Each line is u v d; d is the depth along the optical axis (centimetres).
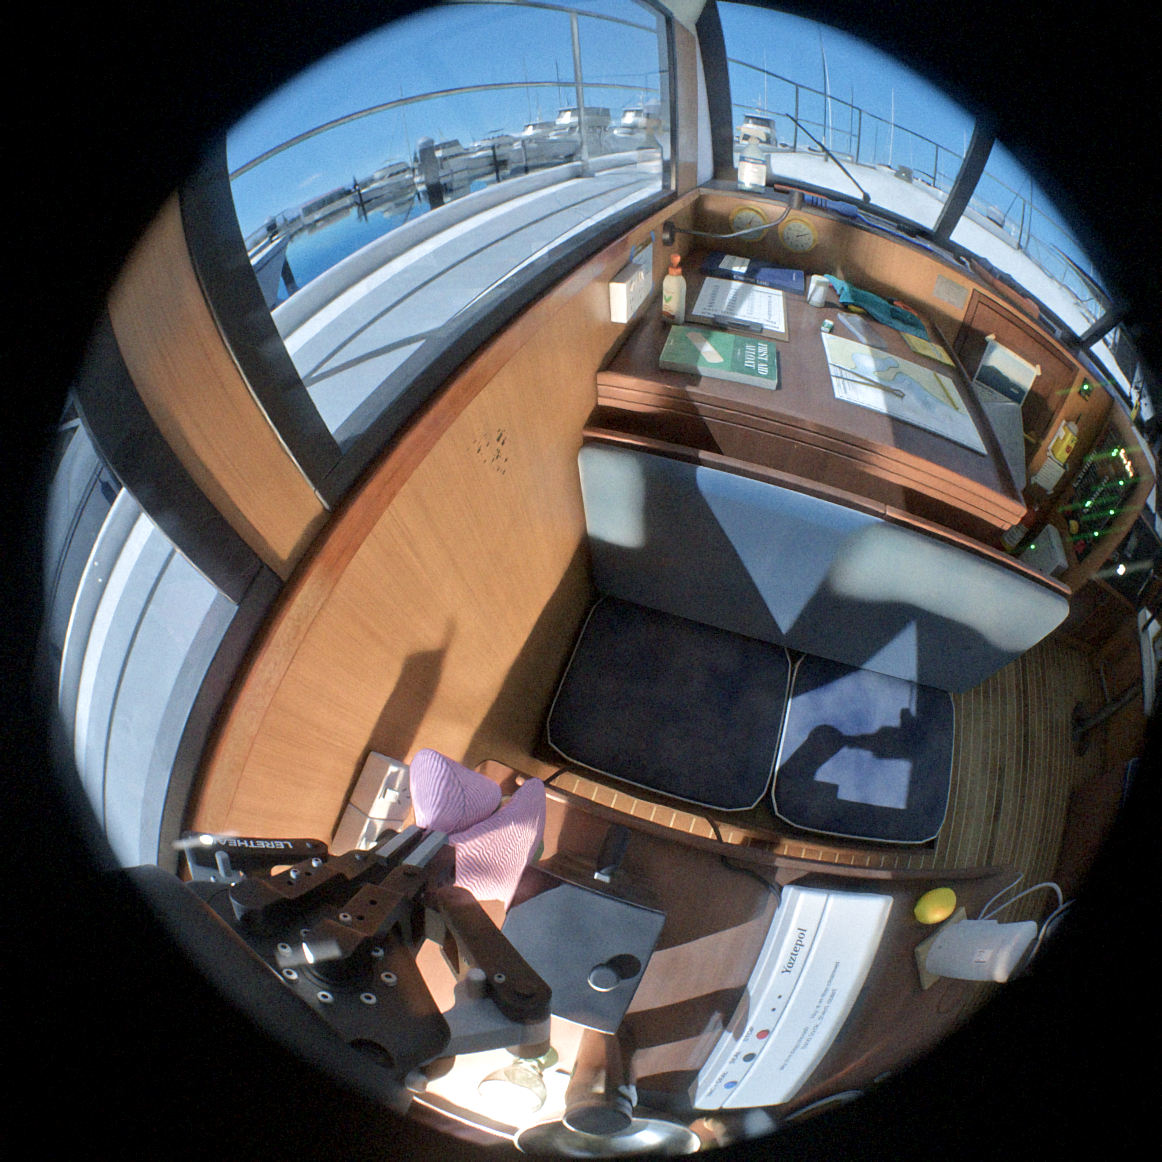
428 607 39.6
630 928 24.7
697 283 93.1
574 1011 20.4
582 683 89.9
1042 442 97.0
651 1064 27.8
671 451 63.5
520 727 75.4
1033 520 115.0
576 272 46.0
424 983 5.7
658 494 65.3
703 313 81.2
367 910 7.1
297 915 6.0
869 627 71.5
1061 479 100.3
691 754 80.3
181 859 10.9
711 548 71.2
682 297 73.0
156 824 10.0
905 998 25.7
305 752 25.5
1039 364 77.2
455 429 36.5
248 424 16.6
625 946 23.8
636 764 79.9
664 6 25.3
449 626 44.3
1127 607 74.7
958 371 73.7
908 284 90.4
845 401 63.6
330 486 24.0
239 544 17.7
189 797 13.5
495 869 20.1
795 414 58.1
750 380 65.3
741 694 86.4
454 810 16.5
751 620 85.0
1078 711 96.9
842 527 56.0
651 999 34.8
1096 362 68.8
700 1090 21.1
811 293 85.5
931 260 79.1
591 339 60.5
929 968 26.7
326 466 23.1
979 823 89.9
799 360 71.1
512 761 75.3
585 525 83.5
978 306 79.9
